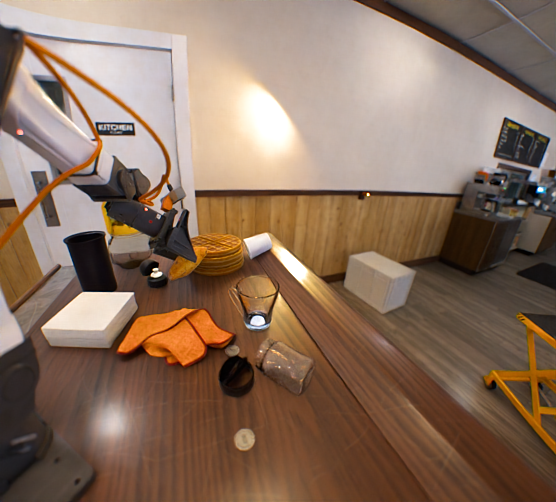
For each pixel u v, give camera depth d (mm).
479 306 2317
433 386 290
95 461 209
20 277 1479
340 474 219
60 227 1482
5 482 175
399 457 231
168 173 327
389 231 2792
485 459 202
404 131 2288
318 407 295
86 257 453
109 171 336
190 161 1645
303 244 2363
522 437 1056
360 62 1826
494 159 3134
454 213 3171
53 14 1049
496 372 1337
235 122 1671
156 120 1473
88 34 1127
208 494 197
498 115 2794
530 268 3378
